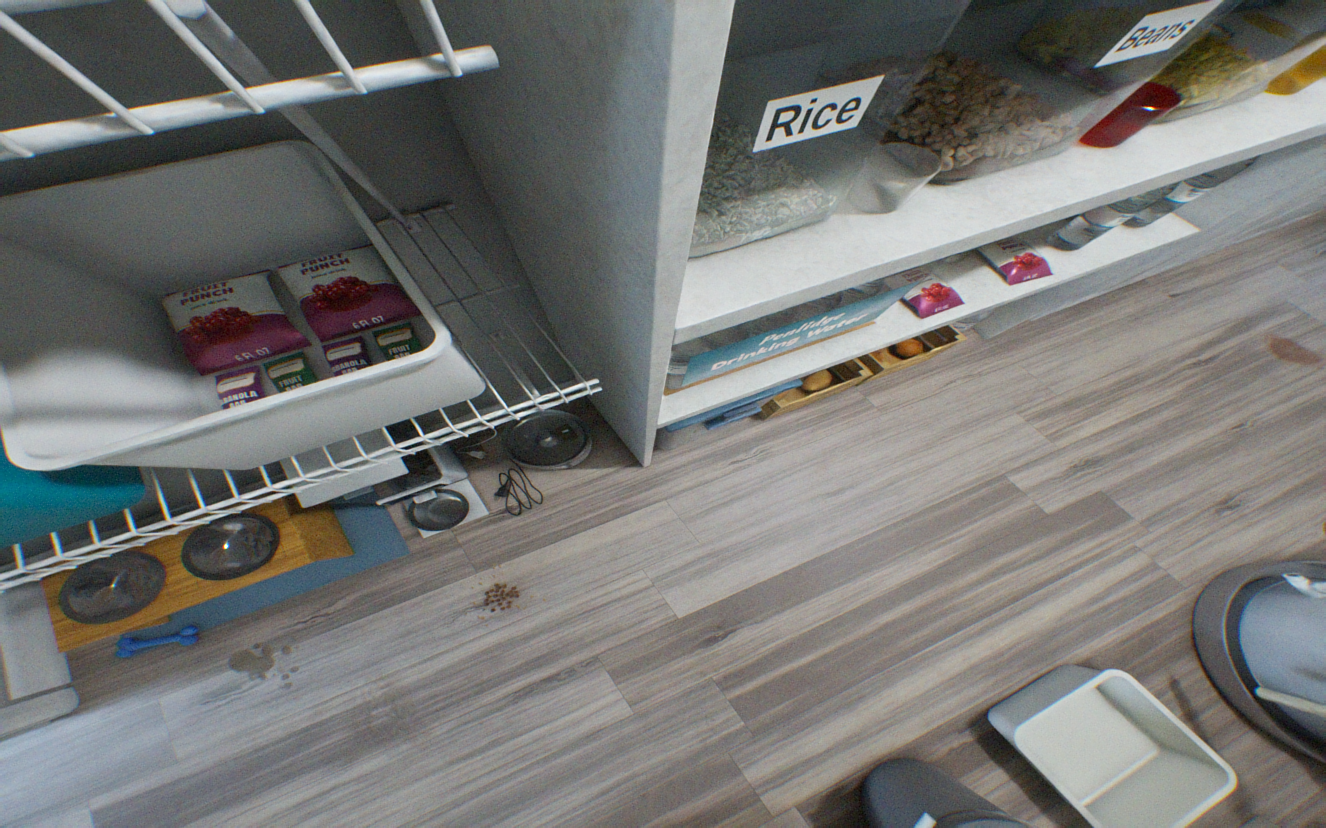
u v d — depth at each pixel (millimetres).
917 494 1138
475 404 1062
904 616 1019
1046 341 1347
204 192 345
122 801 841
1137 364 1324
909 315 721
